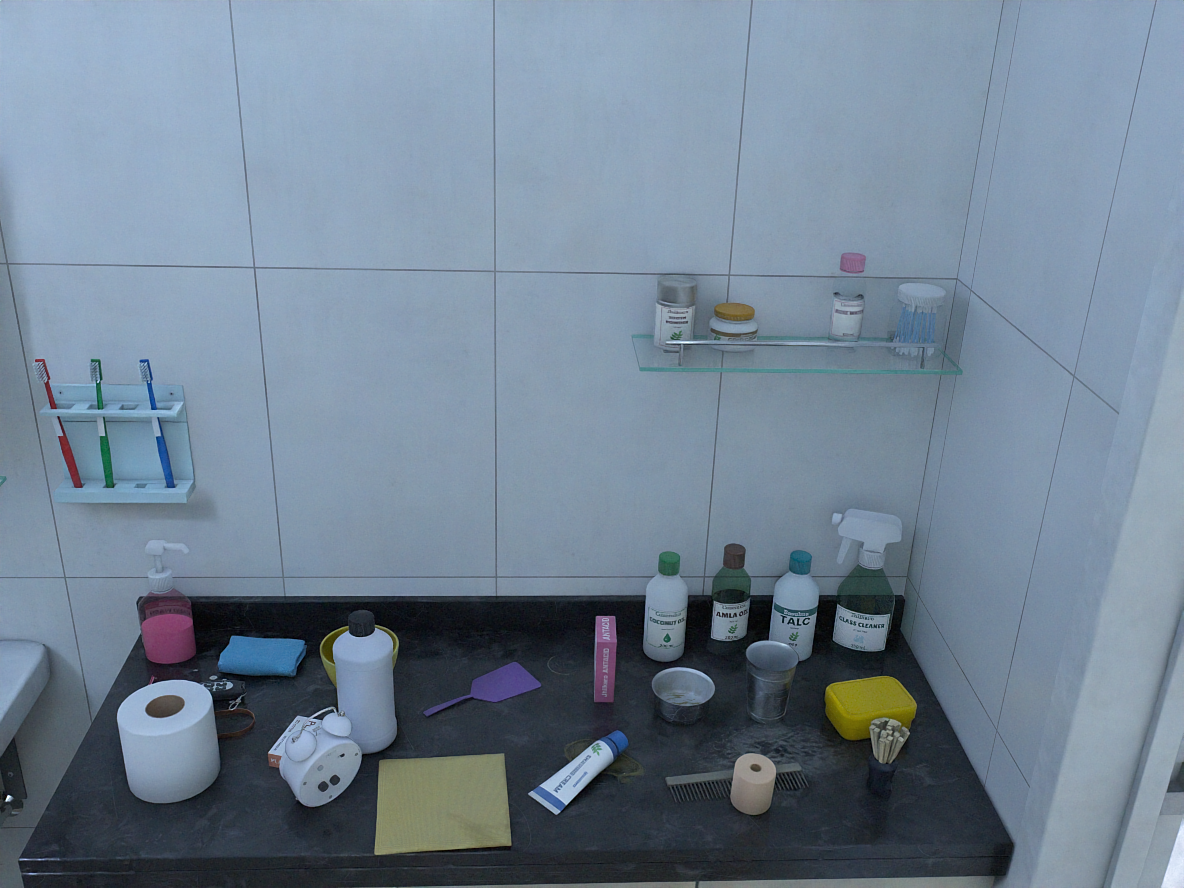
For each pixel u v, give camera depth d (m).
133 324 1.457
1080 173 1.165
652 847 1.279
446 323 1.479
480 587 1.646
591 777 1.360
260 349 1.480
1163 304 0.987
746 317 1.427
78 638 1.643
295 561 1.611
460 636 1.642
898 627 1.696
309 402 1.514
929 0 1.349
